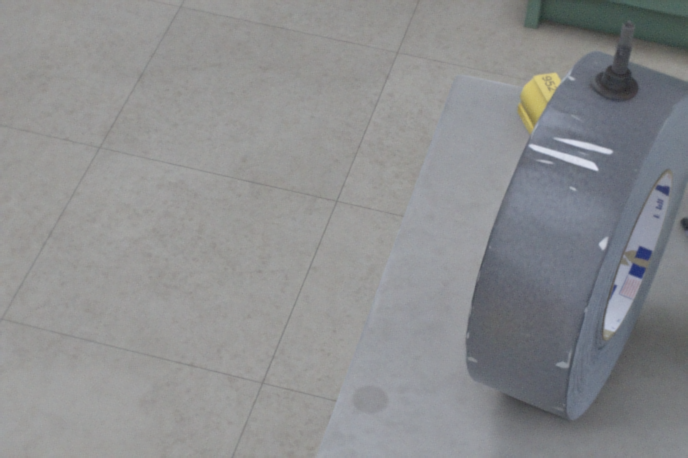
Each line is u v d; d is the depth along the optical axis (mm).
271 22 2402
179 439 1873
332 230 2115
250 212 2130
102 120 2237
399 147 2231
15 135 2207
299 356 1967
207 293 2029
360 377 740
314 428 1894
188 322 1995
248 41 2369
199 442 1871
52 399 1902
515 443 719
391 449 714
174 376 1936
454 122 863
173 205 2131
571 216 640
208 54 2344
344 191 2166
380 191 2170
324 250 2090
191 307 2012
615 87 659
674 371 753
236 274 2054
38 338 1965
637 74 677
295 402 1919
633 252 736
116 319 1992
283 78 2317
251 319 2004
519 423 727
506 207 647
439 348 755
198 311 2008
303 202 2148
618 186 639
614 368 752
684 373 752
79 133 2216
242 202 2142
